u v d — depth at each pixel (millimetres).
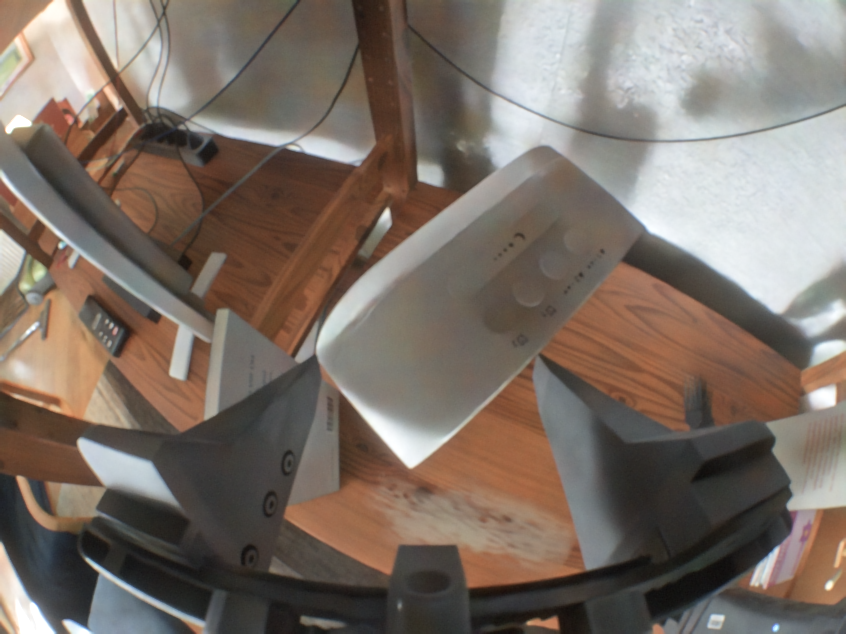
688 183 393
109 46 521
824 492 143
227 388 179
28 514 474
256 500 79
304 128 686
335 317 112
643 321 442
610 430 76
